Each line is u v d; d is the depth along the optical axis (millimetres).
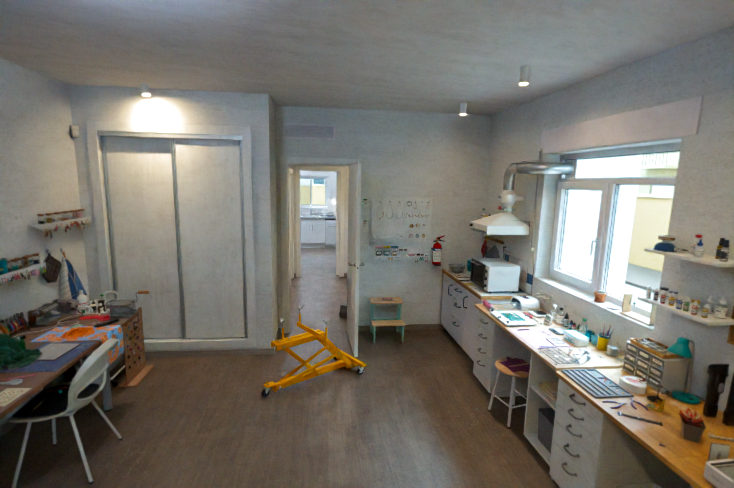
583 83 3193
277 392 3591
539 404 2956
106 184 3937
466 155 4900
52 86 3473
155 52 2702
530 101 3984
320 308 5985
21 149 3109
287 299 4913
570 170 3543
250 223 4099
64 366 2443
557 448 2506
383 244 4959
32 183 3229
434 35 2281
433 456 2794
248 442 2899
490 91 3620
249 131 3949
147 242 4074
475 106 4331
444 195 4950
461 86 3458
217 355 4289
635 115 2657
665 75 2442
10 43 2581
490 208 4898
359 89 3653
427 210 4930
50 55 2821
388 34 2281
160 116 3837
